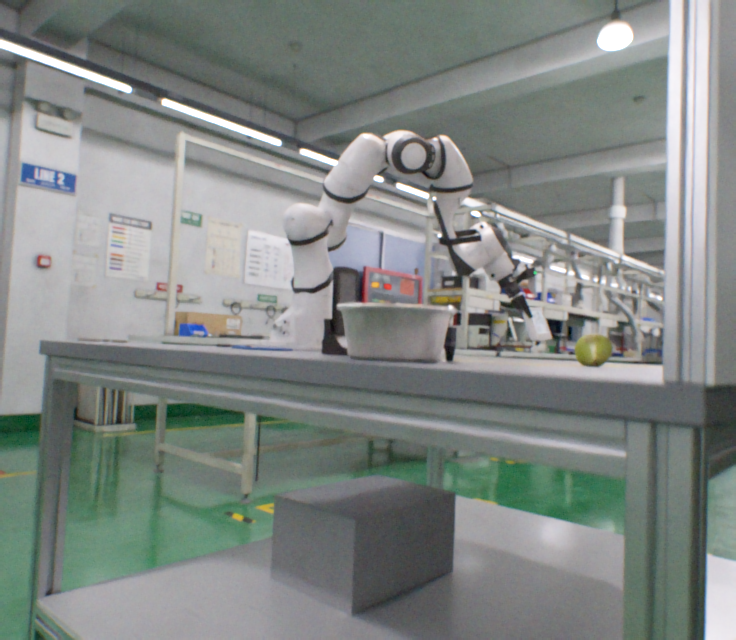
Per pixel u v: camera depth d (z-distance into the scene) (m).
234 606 1.252
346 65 5.700
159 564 2.096
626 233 12.791
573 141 7.447
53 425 1.273
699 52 0.458
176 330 3.575
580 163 7.875
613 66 4.865
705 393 0.440
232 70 5.914
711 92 0.450
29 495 2.902
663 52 4.608
